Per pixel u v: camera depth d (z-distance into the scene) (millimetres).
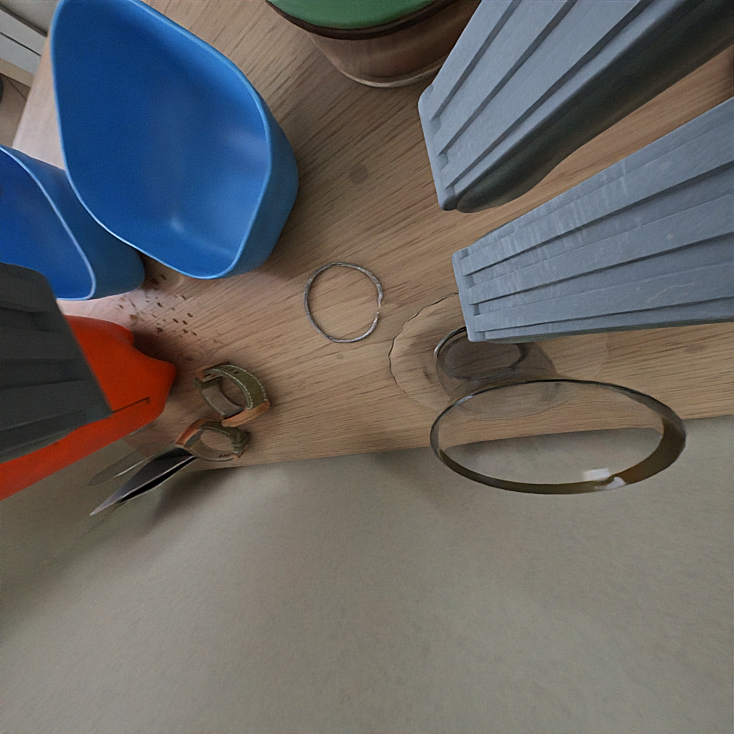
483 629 107
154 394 200
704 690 75
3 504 323
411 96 98
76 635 193
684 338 120
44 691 161
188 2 99
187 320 202
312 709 105
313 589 153
